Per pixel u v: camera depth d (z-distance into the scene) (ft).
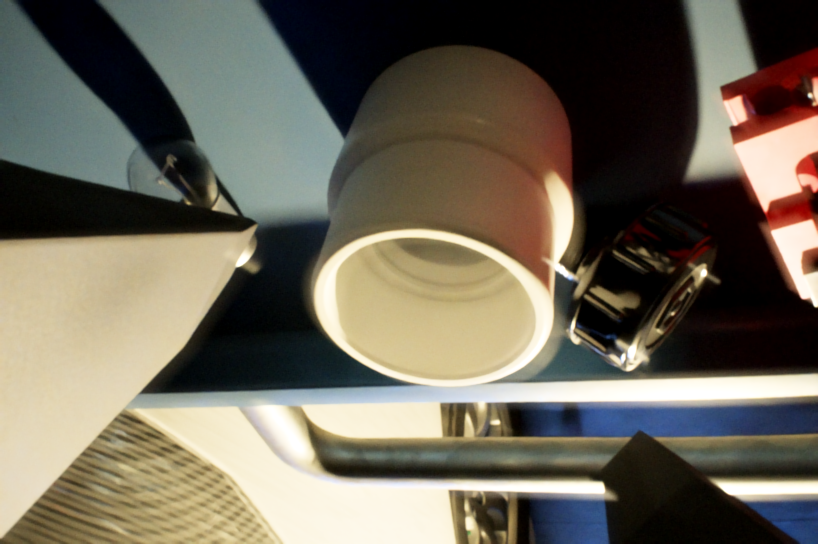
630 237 0.494
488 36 0.485
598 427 5.443
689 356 0.639
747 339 0.636
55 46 0.547
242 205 0.649
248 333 0.804
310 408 2.321
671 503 0.285
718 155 0.527
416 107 0.432
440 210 0.372
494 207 0.386
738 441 0.806
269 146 0.590
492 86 0.452
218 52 0.530
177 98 0.568
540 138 0.441
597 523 6.708
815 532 6.208
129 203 0.178
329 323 0.441
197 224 0.204
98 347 0.169
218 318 0.791
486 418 4.272
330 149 0.582
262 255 0.697
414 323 0.503
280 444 0.893
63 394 0.164
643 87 0.495
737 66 0.471
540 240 0.405
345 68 0.522
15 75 0.575
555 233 0.449
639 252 0.487
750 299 0.634
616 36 0.470
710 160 0.531
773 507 5.968
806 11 0.434
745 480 0.783
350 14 0.489
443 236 0.367
